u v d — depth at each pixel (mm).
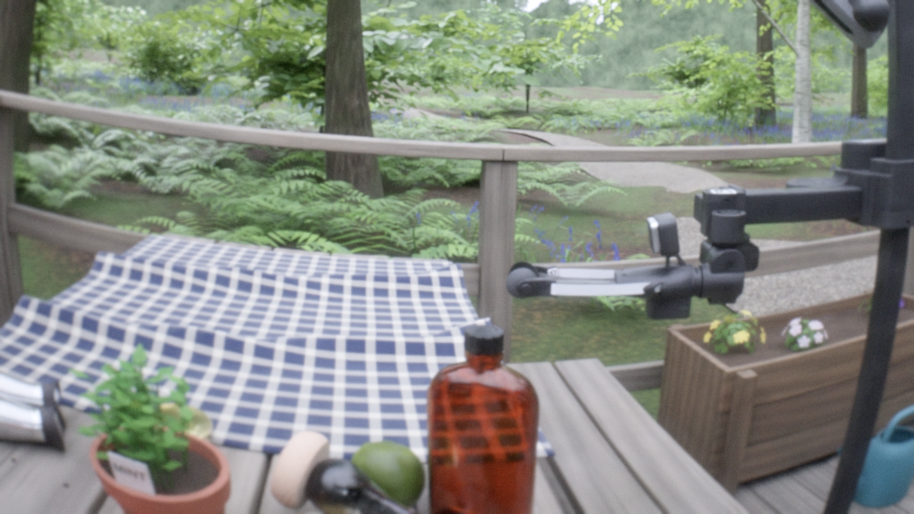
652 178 8079
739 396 1336
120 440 303
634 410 1196
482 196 1732
